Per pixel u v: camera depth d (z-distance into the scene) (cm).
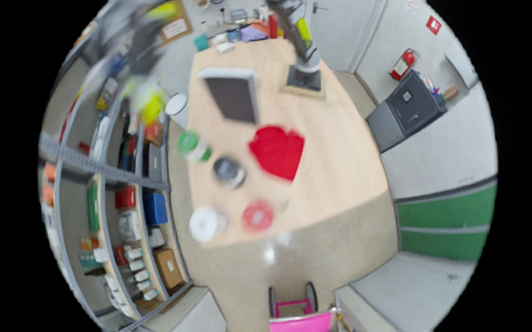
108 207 67.8
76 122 30.6
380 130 124.5
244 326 93.2
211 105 51.2
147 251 72.8
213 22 72.9
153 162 118.9
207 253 118.4
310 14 77.0
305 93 49.1
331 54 138.6
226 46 59.0
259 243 120.4
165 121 146.2
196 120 49.8
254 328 92.2
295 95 50.8
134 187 85.6
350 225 120.1
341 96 50.6
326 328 38.4
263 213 30.2
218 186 43.3
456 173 33.7
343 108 49.0
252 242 120.8
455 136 30.7
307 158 44.5
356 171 42.8
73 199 27.4
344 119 47.7
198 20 65.1
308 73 43.9
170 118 158.6
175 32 65.9
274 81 53.0
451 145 36.5
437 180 55.4
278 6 15.6
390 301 47.7
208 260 116.5
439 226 49.7
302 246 118.1
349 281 104.1
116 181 85.4
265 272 112.9
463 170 25.9
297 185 42.6
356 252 112.4
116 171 63.5
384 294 60.6
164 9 5.7
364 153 44.2
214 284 109.5
